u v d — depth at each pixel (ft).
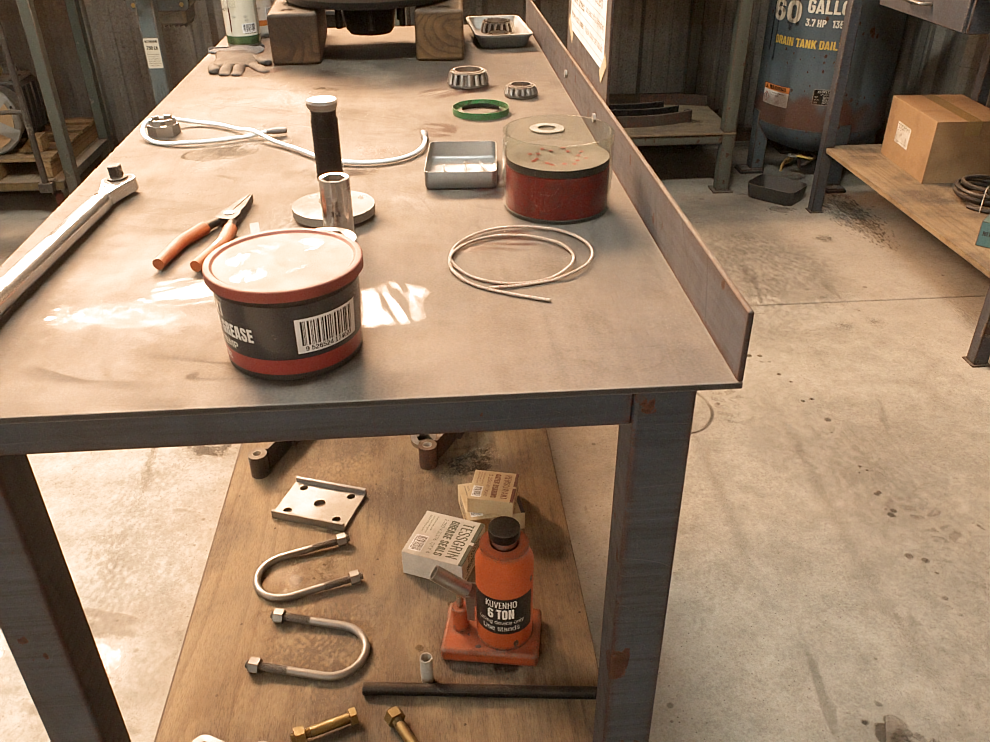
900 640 5.006
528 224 3.019
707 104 13.031
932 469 6.353
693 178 11.818
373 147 3.791
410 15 12.066
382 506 4.849
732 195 11.245
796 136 11.222
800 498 6.087
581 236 2.925
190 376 2.178
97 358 2.258
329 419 2.217
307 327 2.086
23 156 10.572
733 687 4.738
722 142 11.013
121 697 4.715
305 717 3.685
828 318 8.356
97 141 11.949
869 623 5.116
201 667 3.913
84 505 6.084
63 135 10.110
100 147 11.231
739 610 5.210
